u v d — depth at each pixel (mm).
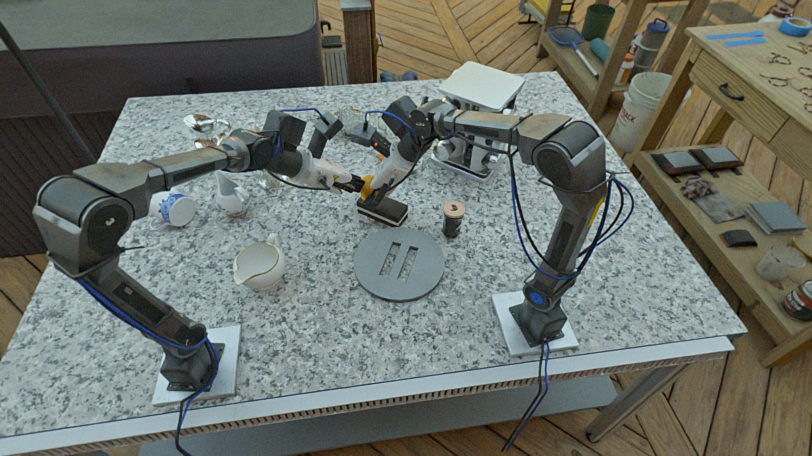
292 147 805
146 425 768
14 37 1370
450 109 754
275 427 1308
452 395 850
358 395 807
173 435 792
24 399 792
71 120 1556
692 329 905
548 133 607
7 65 1356
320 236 1054
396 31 3561
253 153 709
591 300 947
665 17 3807
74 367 831
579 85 2762
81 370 828
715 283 1967
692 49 1865
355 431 1303
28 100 1448
